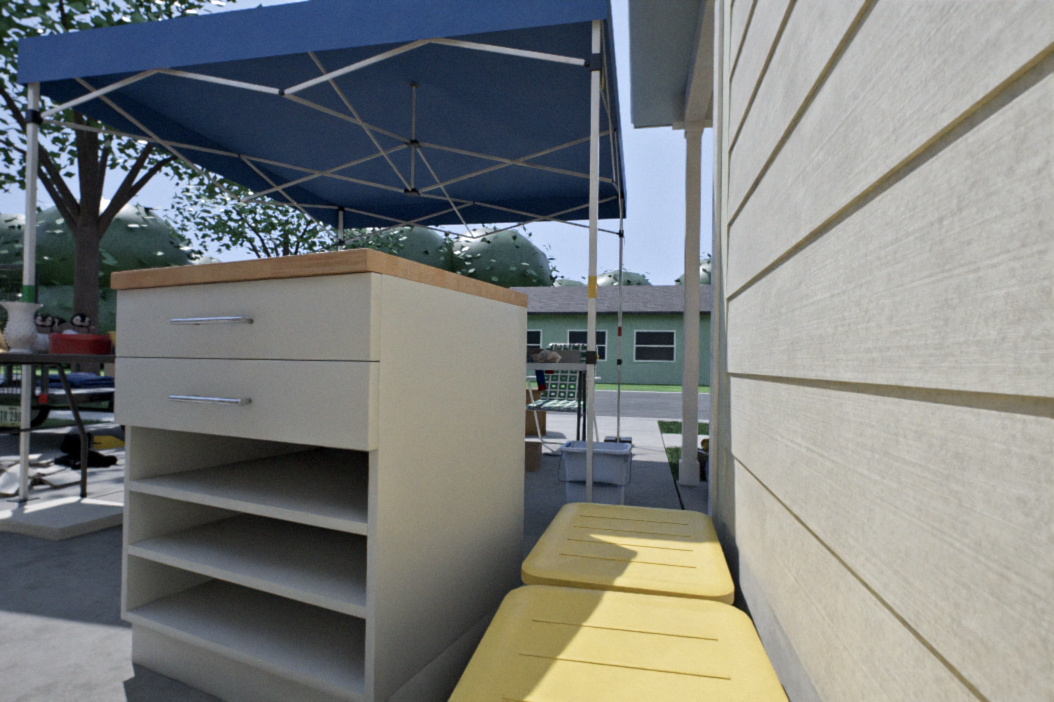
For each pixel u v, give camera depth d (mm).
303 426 999
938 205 427
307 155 4468
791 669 814
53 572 1820
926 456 439
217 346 1104
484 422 1300
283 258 1010
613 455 2507
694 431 3312
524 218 5207
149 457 1305
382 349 963
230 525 1421
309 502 1102
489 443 1323
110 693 1172
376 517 956
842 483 614
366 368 938
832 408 658
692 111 3200
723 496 1458
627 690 694
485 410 1303
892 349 493
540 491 3091
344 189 5219
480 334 1278
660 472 3699
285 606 1301
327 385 976
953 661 389
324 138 4286
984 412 368
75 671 1251
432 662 1114
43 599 1618
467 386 1227
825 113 697
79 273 7988
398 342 1003
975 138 383
